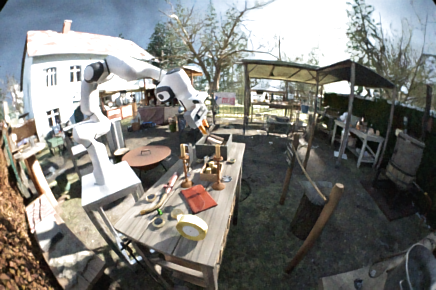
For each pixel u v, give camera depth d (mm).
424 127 664
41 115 3815
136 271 836
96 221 582
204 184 640
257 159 2857
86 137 571
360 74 1932
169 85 561
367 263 640
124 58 489
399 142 1041
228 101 6651
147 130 5200
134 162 1754
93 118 608
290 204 1652
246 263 1005
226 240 940
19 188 855
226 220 450
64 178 1564
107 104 8765
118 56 475
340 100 4058
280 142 3786
